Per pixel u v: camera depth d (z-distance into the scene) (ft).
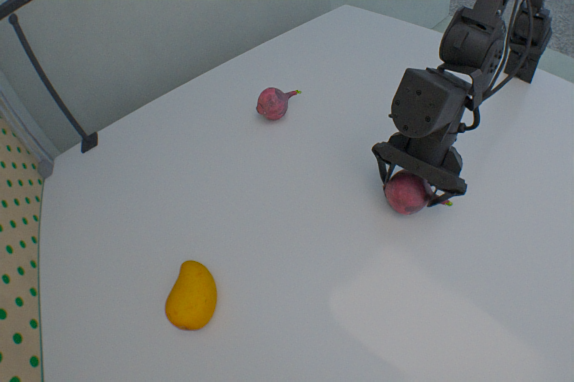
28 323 0.470
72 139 2.423
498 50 0.866
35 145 1.511
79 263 0.962
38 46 1.896
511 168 1.239
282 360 0.662
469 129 0.982
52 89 1.548
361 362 0.625
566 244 0.746
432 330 0.680
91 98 2.503
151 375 0.519
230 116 2.049
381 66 2.325
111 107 2.712
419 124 0.853
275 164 1.603
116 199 1.416
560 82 1.690
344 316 0.818
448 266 0.910
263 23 3.827
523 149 1.315
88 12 2.217
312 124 1.860
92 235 1.154
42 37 1.908
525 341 0.474
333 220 1.238
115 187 1.505
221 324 0.804
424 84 0.854
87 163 1.709
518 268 0.773
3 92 1.264
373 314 0.805
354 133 1.729
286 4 3.972
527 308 0.594
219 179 1.543
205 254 1.120
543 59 5.577
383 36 2.777
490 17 0.898
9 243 0.713
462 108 0.968
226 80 2.501
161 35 2.897
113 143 1.906
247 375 0.595
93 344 0.564
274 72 2.497
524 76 1.796
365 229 1.167
